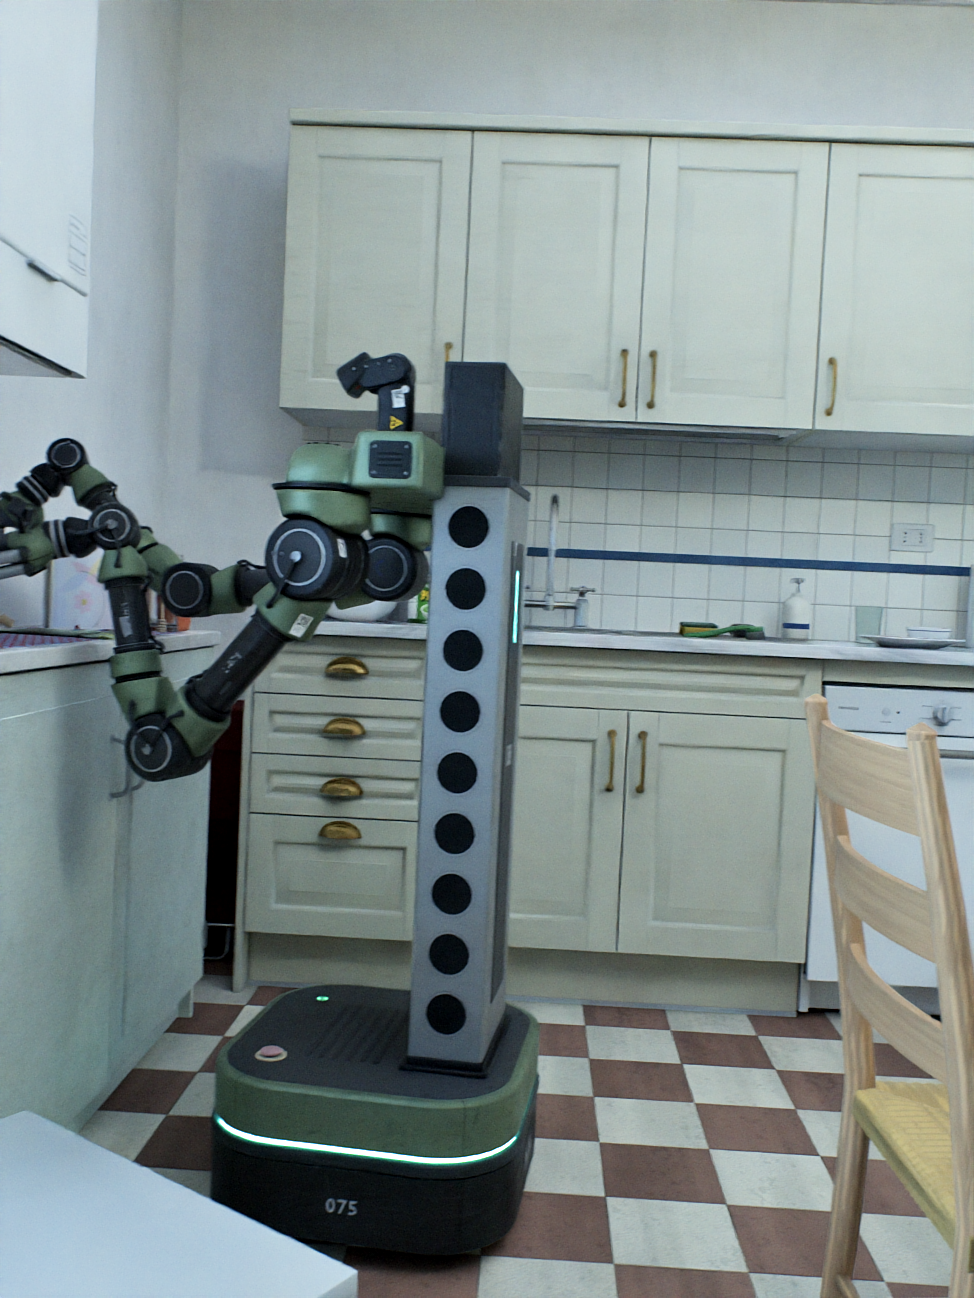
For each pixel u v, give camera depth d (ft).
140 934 7.328
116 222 9.599
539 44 10.914
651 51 10.879
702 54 10.863
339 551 5.401
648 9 10.864
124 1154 6.684
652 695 9.217
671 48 10.871
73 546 5.862
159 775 5.760
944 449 10.680
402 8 10.948
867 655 9.016
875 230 9.808
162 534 11.166
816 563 10.973
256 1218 5.722
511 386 6.030
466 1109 5.590
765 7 10.824
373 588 6.874
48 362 6.237
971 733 9.153
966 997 3.271
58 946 6.028
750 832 9.234
